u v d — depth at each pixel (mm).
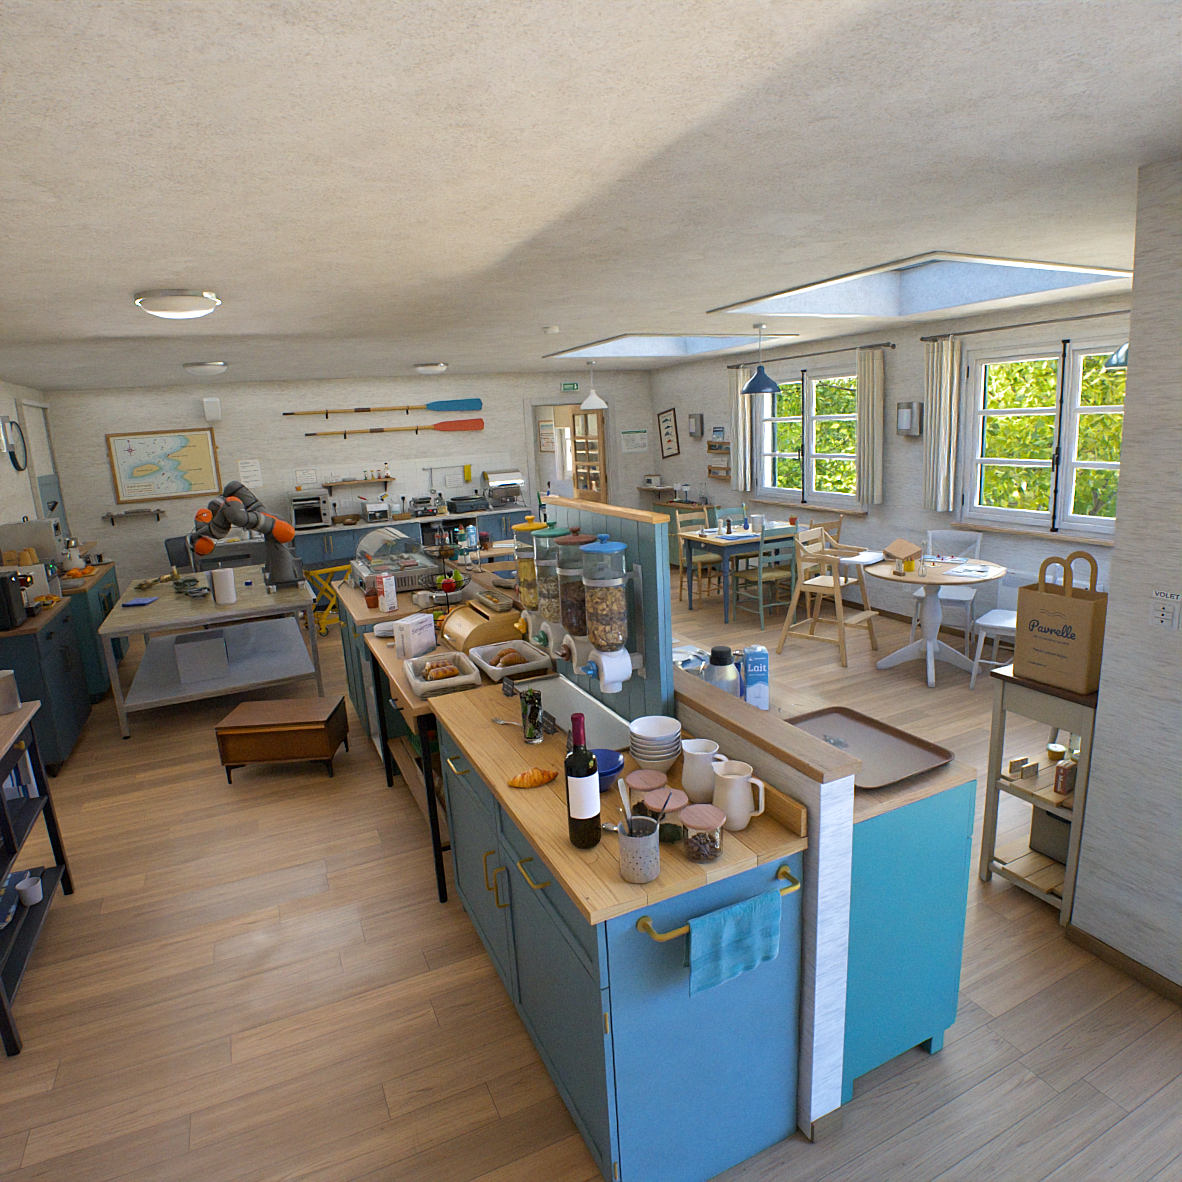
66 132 1413
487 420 8930
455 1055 2202
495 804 2102
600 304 4102
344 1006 2417
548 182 1964
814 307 4859
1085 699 2396
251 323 3970
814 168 1950
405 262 2798
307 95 1356
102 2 999
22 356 4499
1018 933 2565
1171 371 1999
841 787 1675
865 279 4999
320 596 7336
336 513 8337
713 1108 1739
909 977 1963
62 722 4299
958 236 2808
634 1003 1575
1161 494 2072
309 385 8029
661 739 1960
